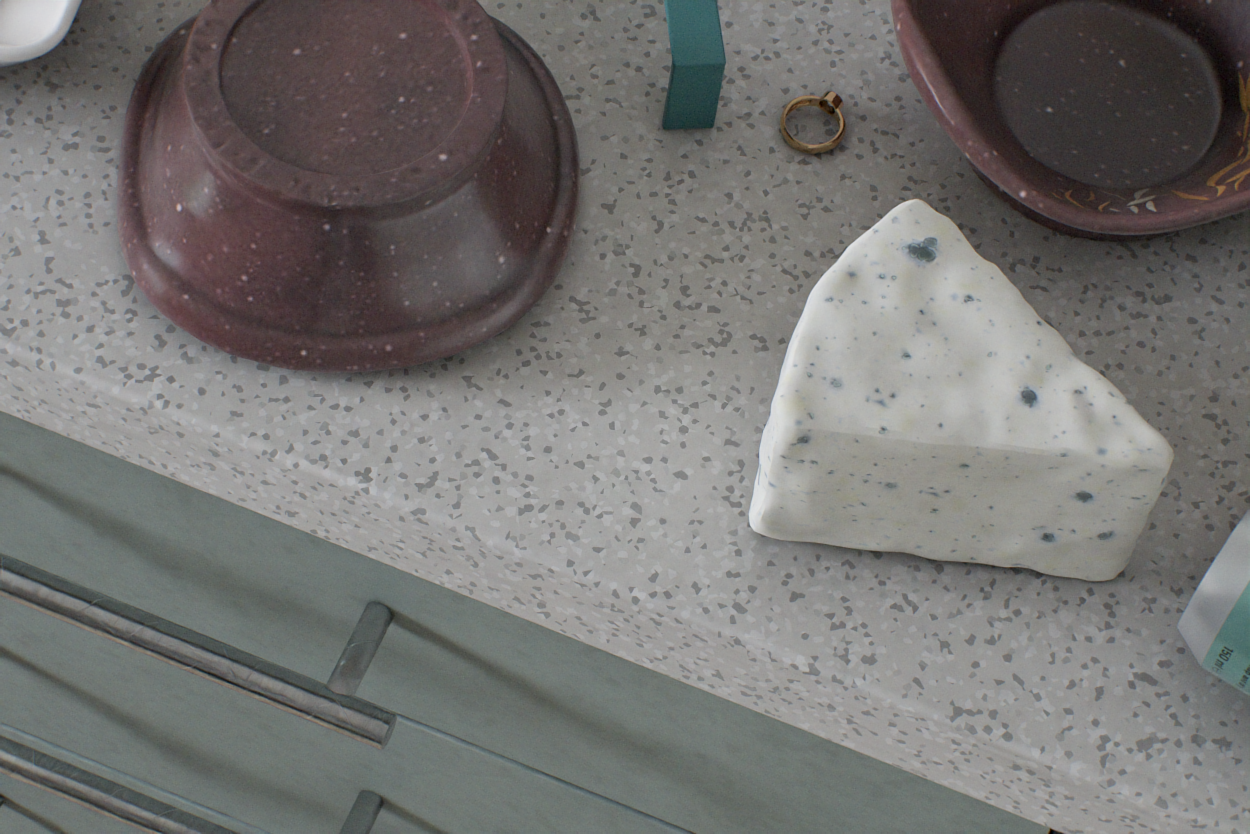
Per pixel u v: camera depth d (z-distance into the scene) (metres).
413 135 0.941
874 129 1.018
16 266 0.967
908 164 1.012
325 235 0.934
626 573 0.931
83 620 1.032
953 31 1.000
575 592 0.938
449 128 0.943
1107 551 0.925
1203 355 0.985
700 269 0.986
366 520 0.952
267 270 0.939
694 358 0.970
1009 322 0.903
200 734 1.183
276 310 0.945
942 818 1.013
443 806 1.151
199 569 1.073
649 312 0.977
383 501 0.939
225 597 1.083
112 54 1.009
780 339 0.976
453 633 1.040
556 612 0.952
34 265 0.967
